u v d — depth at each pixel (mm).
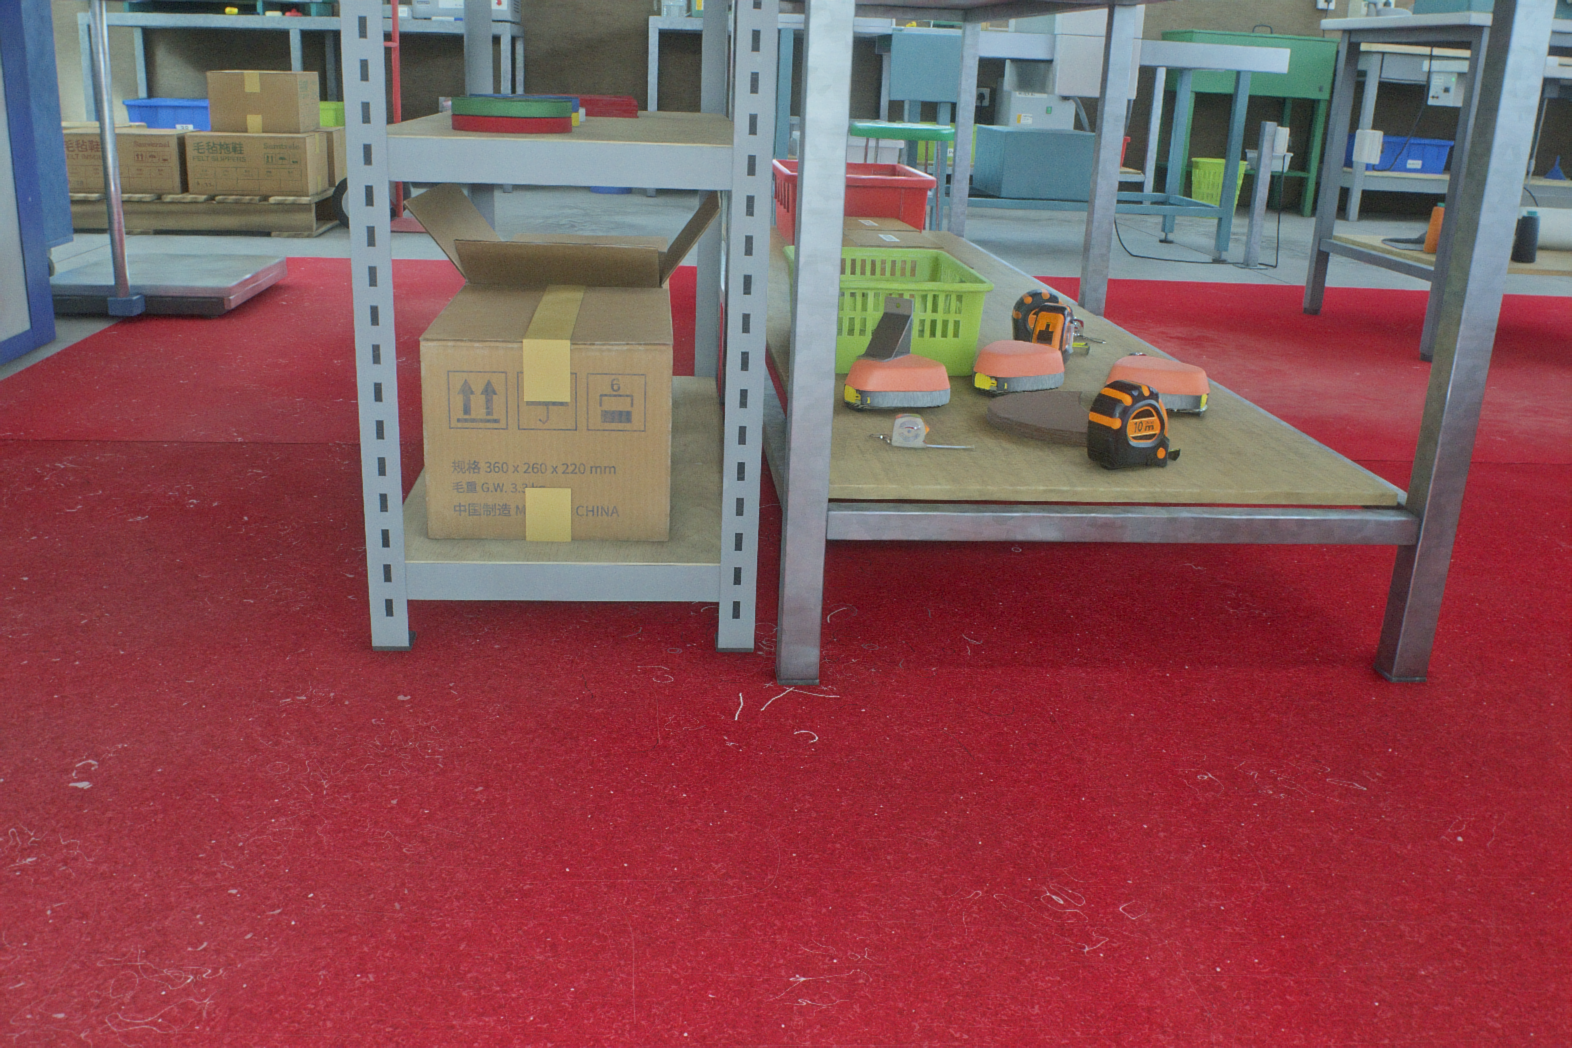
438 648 1429
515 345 1399
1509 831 1149
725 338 2456
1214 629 1562
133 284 3067
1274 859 1098
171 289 3075
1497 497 2128
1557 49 3616
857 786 1189
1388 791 1211
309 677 1349
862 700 1352
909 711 1333
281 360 2715
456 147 1267
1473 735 1324
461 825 1102
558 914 992
